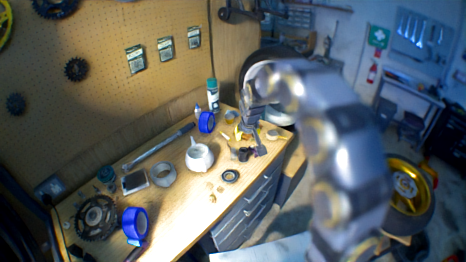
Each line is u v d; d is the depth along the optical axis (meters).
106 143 0.763
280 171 1.188
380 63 2.132
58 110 0.509
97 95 0.633
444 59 1.328
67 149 0.587
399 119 2.295
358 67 2.367
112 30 0.566
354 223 0.113
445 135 1.471
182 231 0.578
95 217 0.505
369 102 2.556
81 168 0.682
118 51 0.630
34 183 0.471
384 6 1.641
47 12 0.323
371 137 0.123
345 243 0.120
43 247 0.386
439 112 1.480
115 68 0.652
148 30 0.692
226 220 0.739
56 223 0.515
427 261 0.843
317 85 0.146
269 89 0.219
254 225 1.238
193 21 0.850
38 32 0.330
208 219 0.618
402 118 2.249
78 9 0.423
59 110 0.512
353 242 0.119
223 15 0.938
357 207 0.112
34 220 0.485
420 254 0.829
